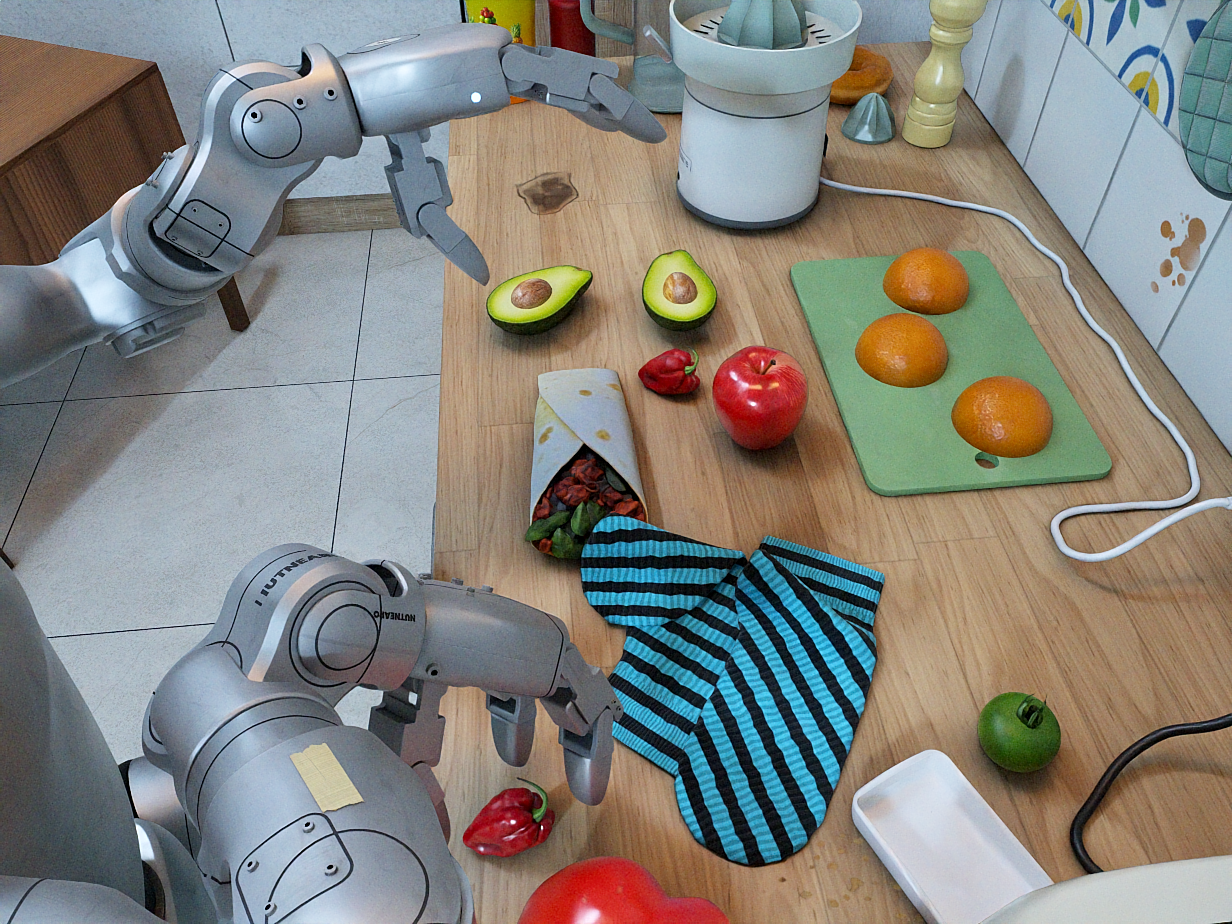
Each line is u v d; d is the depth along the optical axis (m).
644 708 0.604
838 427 0.777
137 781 0.726
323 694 0.384
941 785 0.570
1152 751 0.588
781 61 0.816
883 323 0.805
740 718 0.594
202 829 0.322
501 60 0.475
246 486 1.881
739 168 0.907
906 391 0.794
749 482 0.738
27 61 1.775
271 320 2.226
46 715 0.424
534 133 1.099
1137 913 0.343
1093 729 0.598
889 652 0.636
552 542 0.674
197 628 1.661
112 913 0.265
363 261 2.379
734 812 0.559
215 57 2.102
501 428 0.779
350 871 0.268
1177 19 0.772
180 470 1.910
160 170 0.464
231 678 0.354
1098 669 0.627
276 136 0.456
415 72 0.463
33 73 1.743
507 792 0.537
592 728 0.488
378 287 2.307
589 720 0.480
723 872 0.541
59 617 1.678
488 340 0.854
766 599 0.635
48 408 2.033
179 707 0.351
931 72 1.019
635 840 0.554
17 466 1.921
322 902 0.259
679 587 0.656
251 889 0.270
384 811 0.291
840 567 0.677
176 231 0.463
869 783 0.552
